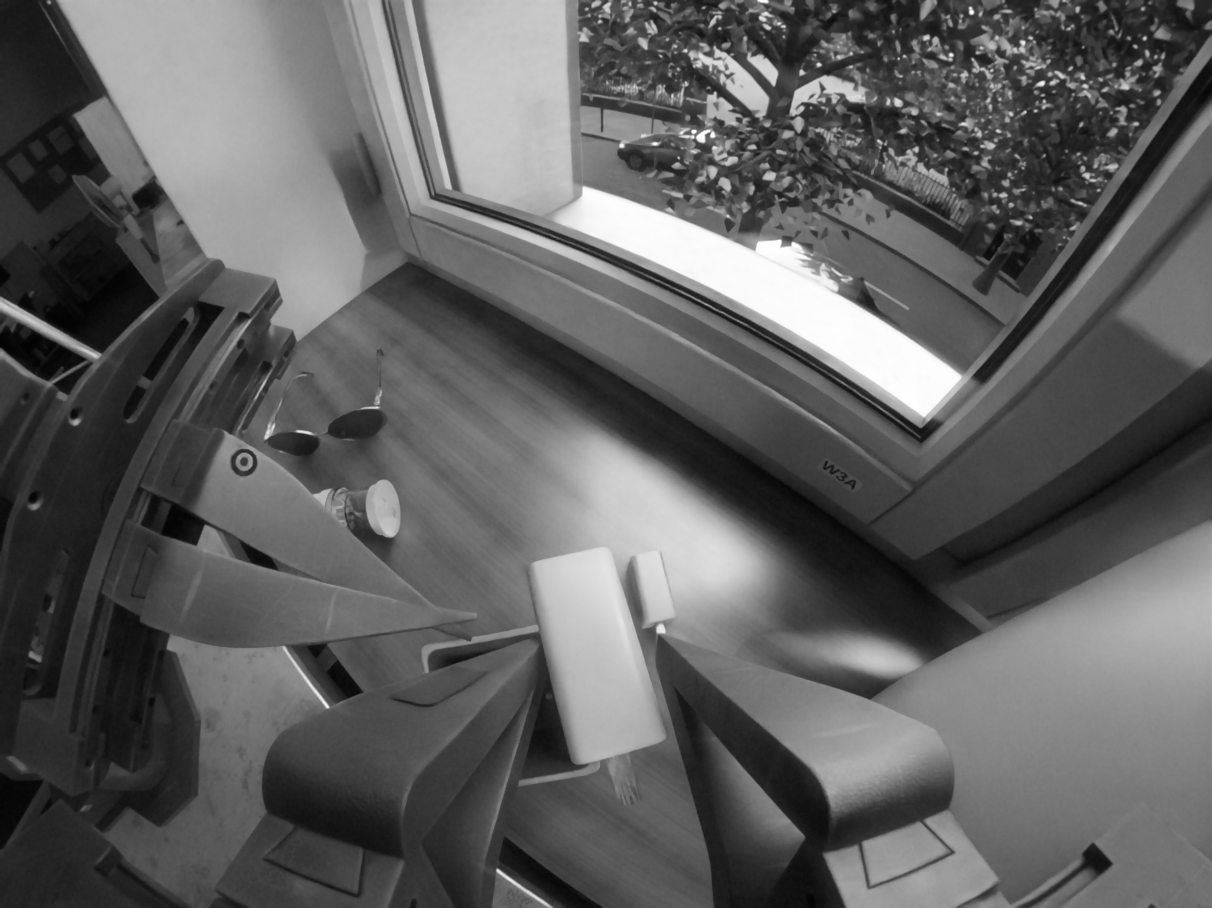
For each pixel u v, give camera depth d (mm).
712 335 286
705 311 294
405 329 466
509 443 383
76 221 1986
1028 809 59
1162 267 51
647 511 348
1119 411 94
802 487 347
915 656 275
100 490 60
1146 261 57
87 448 54
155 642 70
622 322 323
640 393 409
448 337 455
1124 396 89
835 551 326
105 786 147
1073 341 103
